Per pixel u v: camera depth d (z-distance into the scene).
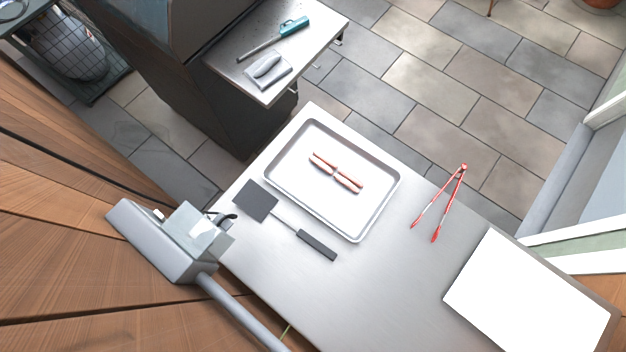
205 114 1.390
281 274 0.778
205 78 1.091
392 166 0.846
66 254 0.308
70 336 0.213
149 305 0.350
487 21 2.205
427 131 1.914
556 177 1.796
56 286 0.250
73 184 0.541
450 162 1.842
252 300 0.820
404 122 1.938
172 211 1.226
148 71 1.478
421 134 1.908
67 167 0.615
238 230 0.817
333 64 2.095
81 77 1.913
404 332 0.730
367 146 0.895
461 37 2.160
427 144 1.884
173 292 0.435
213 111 1.245
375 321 0.739
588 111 1.955
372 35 2.176
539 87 2.012
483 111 1.957
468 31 2.177
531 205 1.748
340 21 1.049
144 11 0.888
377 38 2.166
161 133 1.933
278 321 0.830
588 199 1.494
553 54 2.100
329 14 1.060
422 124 1.931
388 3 2.275
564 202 1.668
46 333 0.200
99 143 1.446
